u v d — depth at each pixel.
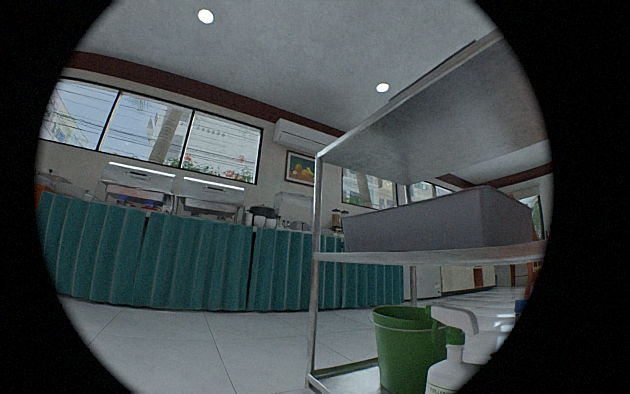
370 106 3.201
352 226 0.665
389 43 2.201
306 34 2.201
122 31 2.130
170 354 0.913
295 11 1.969
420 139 0.609
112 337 0.940
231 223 2.049
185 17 2.038
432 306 0.389
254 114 3.254
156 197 2.019
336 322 1.776
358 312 2.195
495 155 0.643
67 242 1.404
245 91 3.087
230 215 2.450
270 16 2.031
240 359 0.970
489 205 0.356
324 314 2.049
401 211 0.516
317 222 0.707
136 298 1.533
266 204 3.007
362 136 0.621
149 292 1.622
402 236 0.506
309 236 2.312
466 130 0.543
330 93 3.017
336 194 3.571
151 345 0.967
